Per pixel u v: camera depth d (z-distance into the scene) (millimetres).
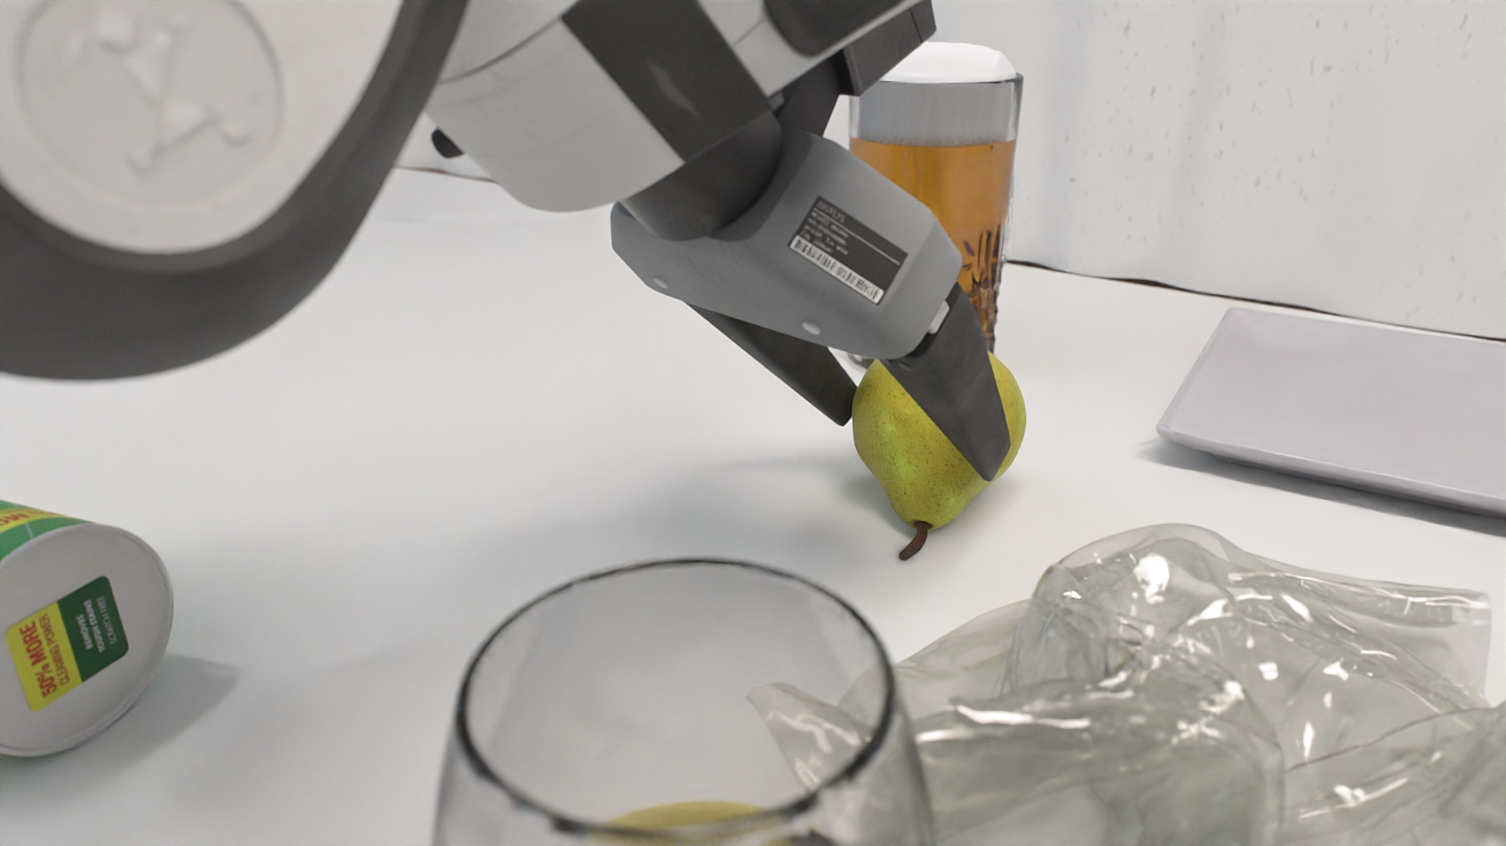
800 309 291
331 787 288
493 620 360
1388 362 553
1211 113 657
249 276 161
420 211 947
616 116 226
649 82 221
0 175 135
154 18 141
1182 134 678
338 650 345
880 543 404
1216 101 652
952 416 337
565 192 244
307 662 339
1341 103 616
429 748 302
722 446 485
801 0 222
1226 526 412
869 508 429
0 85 131
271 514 431
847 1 225
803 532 412
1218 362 537
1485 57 565
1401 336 563
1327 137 627
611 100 223
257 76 152
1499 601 363
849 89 304
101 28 137
